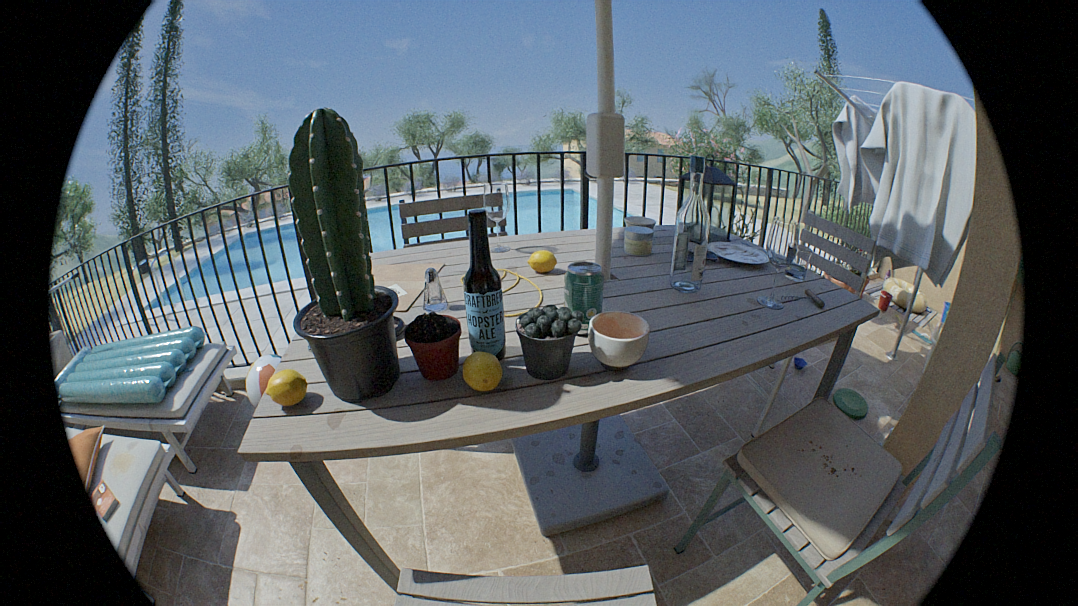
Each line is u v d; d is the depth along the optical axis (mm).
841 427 627
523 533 963
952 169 654
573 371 526
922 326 1829
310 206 375
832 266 1155
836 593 524
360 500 1029
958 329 428
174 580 434
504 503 1071
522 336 481
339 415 429
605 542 921
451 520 999
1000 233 253
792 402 1389
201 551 614
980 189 294
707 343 578
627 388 486
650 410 1463
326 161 356
